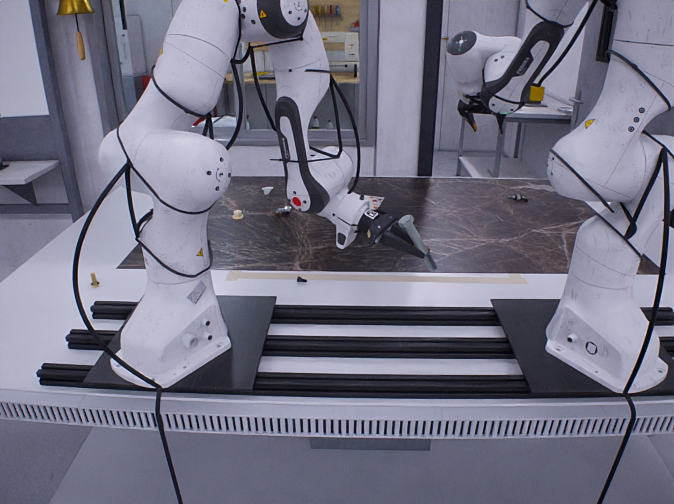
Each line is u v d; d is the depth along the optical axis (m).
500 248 1.351
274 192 1.769
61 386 0.847
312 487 1.429
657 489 1.377
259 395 0.836
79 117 1.938
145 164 0.731
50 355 0.928
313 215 1.570
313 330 1.012
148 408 0.811
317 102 0.990
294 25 0.818
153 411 0.805
